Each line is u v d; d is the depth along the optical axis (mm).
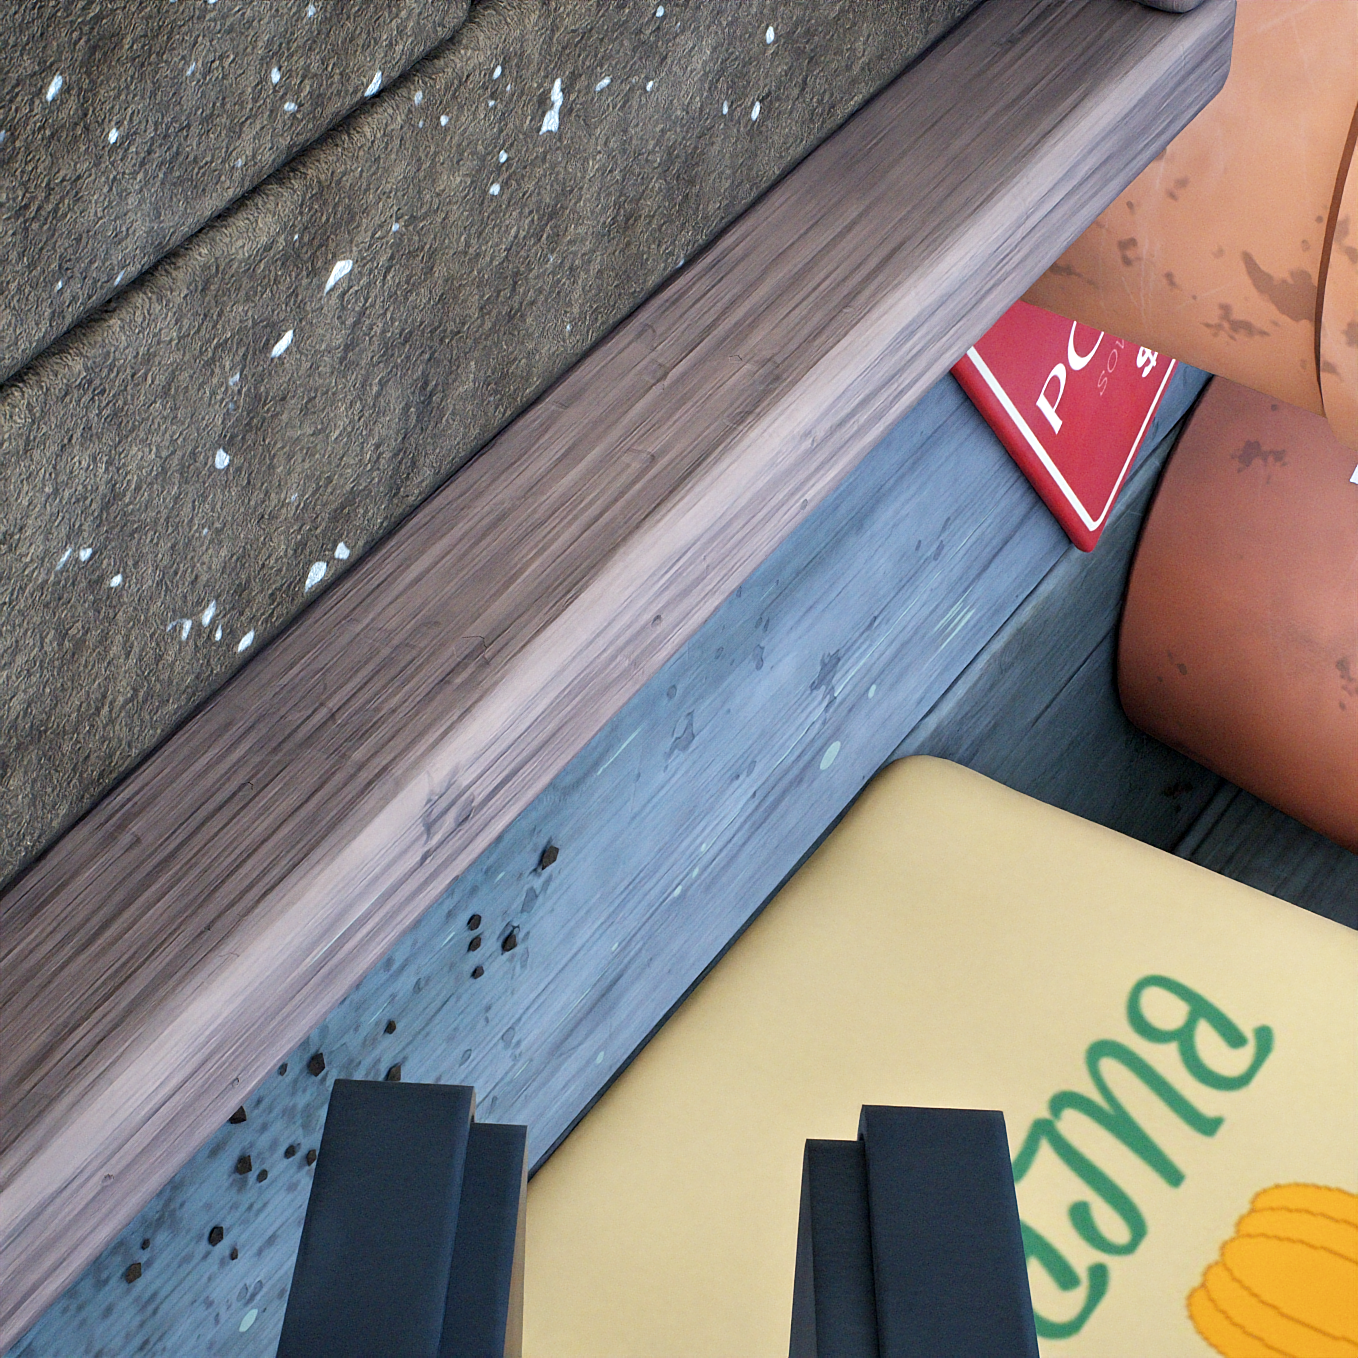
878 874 607
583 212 283
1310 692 685
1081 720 718
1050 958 593
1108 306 475
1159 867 608
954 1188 120
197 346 241
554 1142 565
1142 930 598
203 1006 241
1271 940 596
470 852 266
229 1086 246
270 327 248
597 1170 556
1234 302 456
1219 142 443
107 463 237
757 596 549
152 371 237
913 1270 115
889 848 612
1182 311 465
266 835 252
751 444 287
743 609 546
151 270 235
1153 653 707
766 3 297
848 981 589
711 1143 562
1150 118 335
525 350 283
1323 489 682
